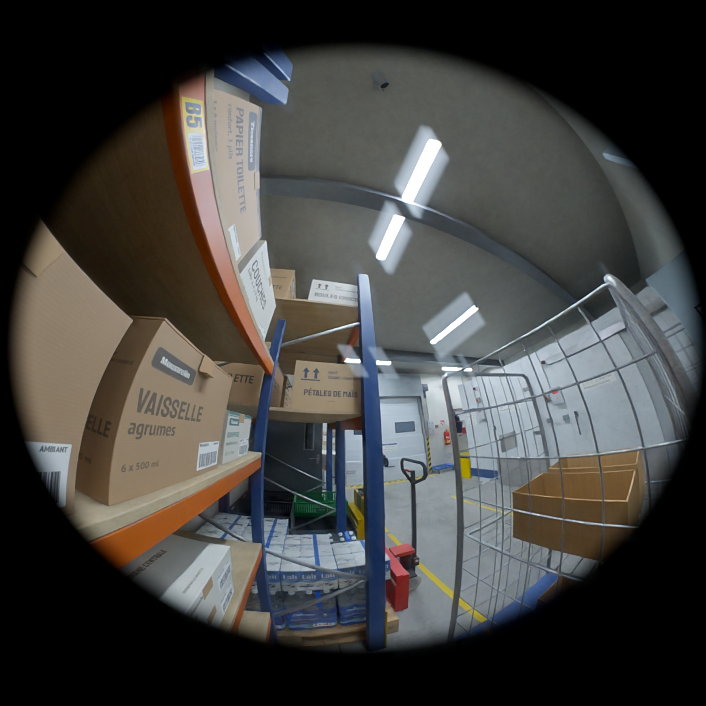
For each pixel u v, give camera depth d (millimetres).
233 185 192
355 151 776
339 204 1192
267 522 831
